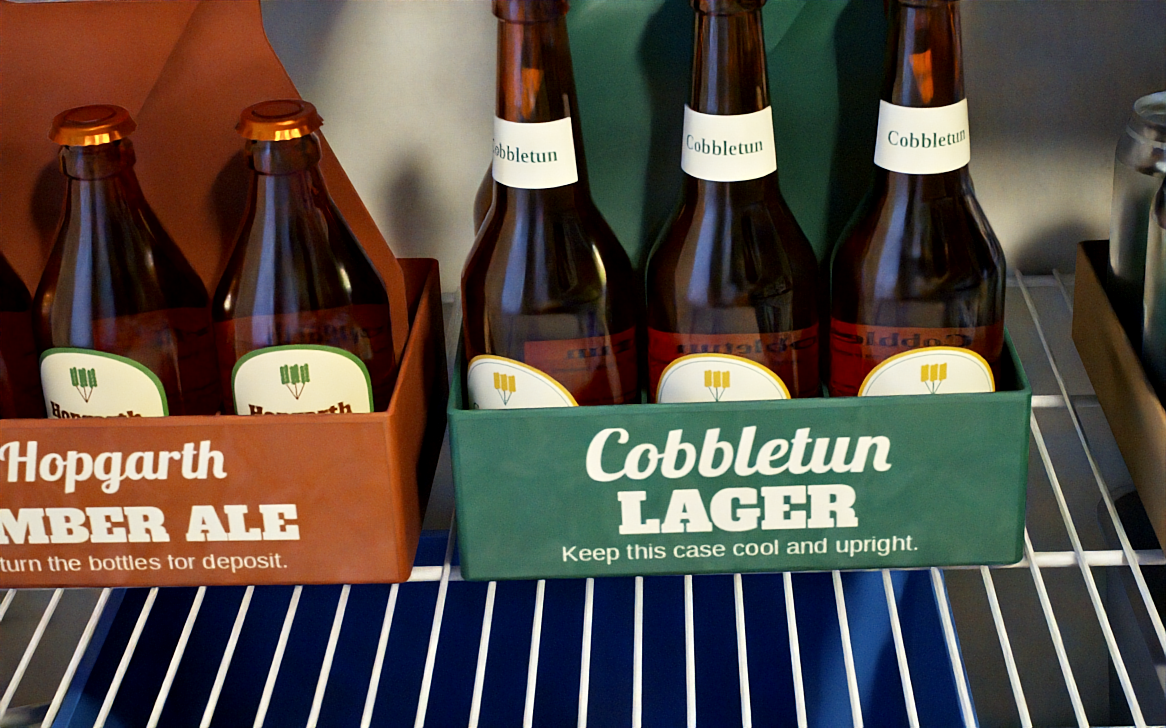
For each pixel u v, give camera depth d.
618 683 1.078
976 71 1.011
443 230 1.056
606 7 0.774
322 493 0.783
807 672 1.072
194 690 1.081
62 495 0.789
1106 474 1.107
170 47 0.787
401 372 0.800
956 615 1.149
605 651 1.072
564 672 1.077
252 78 0.790
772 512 0.783
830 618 1.061
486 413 0.767
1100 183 1.034
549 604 1.063
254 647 1.078
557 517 0.785
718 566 0.794
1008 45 1.005
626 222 0.812
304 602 1.067
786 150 0.798
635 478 0.777
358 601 1.066
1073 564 0.805
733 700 1.080
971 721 0.704
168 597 1.059
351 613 1.069
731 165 0.745
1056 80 1.012
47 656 1.179
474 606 1.065
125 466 0.782
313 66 1.020
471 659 1.076
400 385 0.790
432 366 0.876
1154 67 1.007
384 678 1.082
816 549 0.790
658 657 1.072
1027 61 1.008
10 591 0.810
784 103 0.790
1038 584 0.781
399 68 1.019
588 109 0.792
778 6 0.773
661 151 0.799
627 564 0.794
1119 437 0.868
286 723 1.094
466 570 0.797
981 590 1.141
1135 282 0.895
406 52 1.015
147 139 0.803
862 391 0.777
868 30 0.777
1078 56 1.006
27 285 0.834
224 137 0.802
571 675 1.078
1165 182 0.824
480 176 1.042
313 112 0.755
